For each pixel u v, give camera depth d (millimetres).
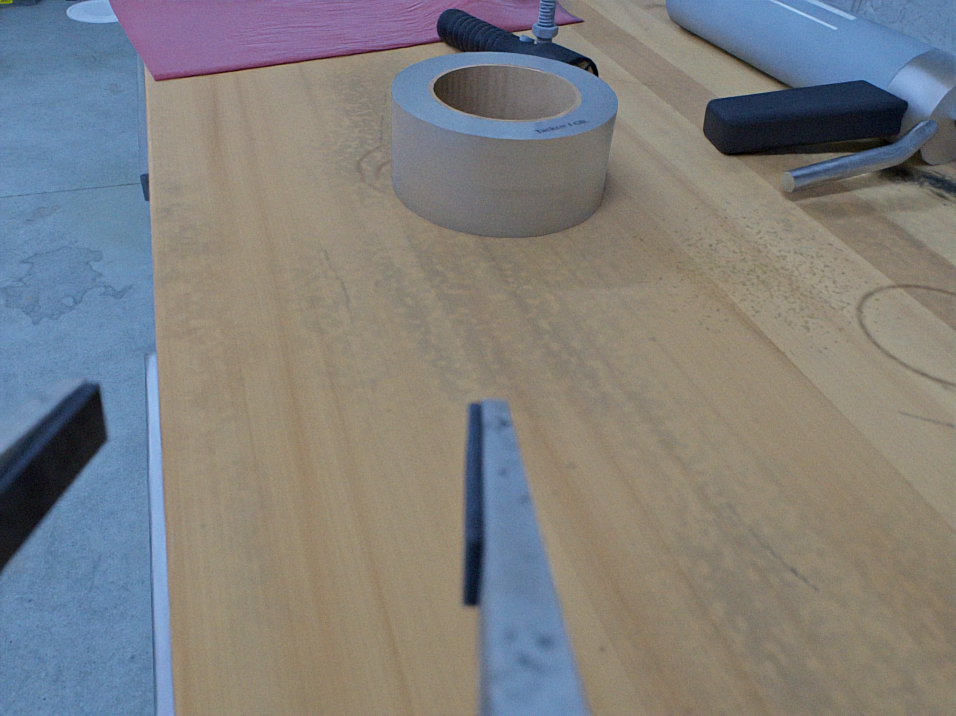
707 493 261
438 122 356
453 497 254
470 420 110
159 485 376
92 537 1305
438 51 575
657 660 214
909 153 427
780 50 533
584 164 370
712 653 216
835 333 334
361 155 438
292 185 408
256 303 328
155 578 337
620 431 282
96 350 1668
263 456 263
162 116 464
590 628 220
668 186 430
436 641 215
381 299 335
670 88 544
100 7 3395
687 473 268
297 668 207
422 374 299
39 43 3038
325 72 531
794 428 288
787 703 206
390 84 521
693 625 223
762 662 215
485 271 356
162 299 327
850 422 292
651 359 314
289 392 288
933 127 441
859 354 324
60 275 1869
